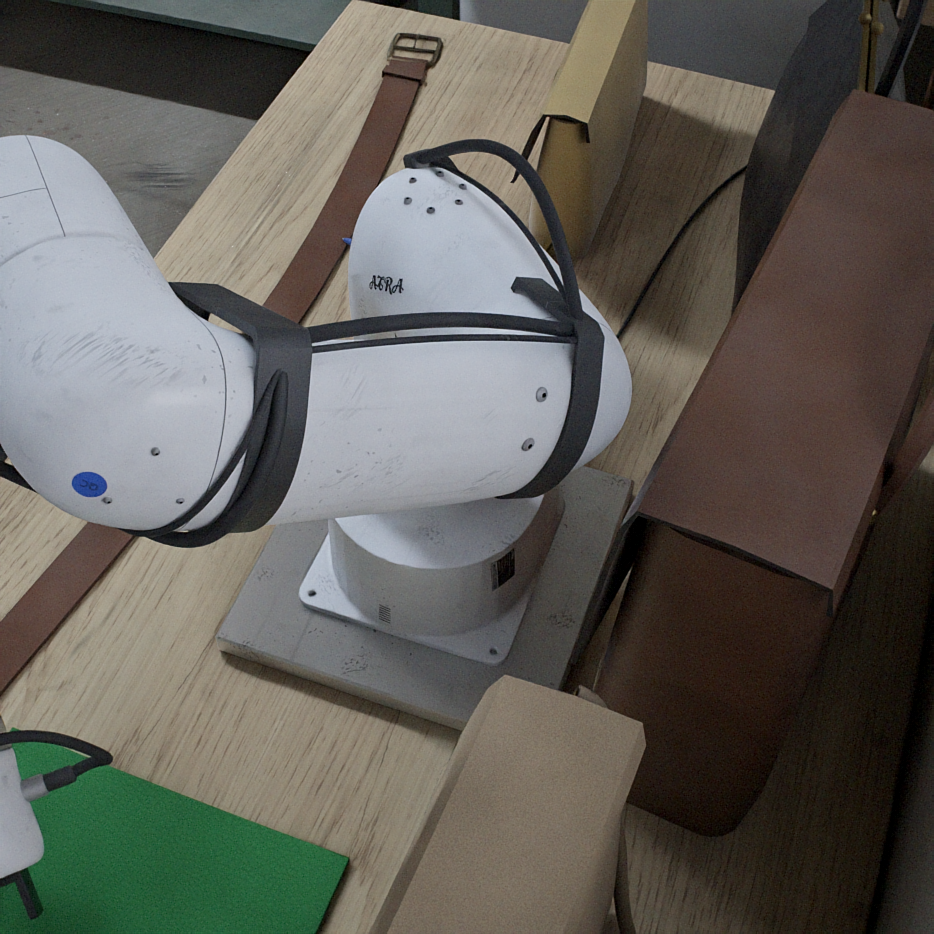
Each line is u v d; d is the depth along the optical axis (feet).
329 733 2.508
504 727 1.799
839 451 1.844
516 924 1.618
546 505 2.559
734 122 3.701
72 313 1.452
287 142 3.657
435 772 2.453
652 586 1.901
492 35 3.985
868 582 2.705
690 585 1.849
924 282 2.066
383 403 1.577
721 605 1.845
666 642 1.973
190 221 3.450
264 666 2.603
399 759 2.471
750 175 3.280
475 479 1.743
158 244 7.611
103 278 1.495
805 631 1.838
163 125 8.336
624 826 2.376
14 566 2.760
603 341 1.768
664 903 2.279
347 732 2.509
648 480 1.859
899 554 2.748
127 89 8.598
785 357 1.958
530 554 2.548
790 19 4.153
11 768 2.088
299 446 1.519
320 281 3.280
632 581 1.963
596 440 1.848
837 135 2.311
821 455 1.838
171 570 2.751
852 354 1.960
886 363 1.953
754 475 1.814
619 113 3.302
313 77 3.854
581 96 3.032
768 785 2.420
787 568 1.719
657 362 3.110
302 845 2.347
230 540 2.799
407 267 1.952
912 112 2.347
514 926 1.616
